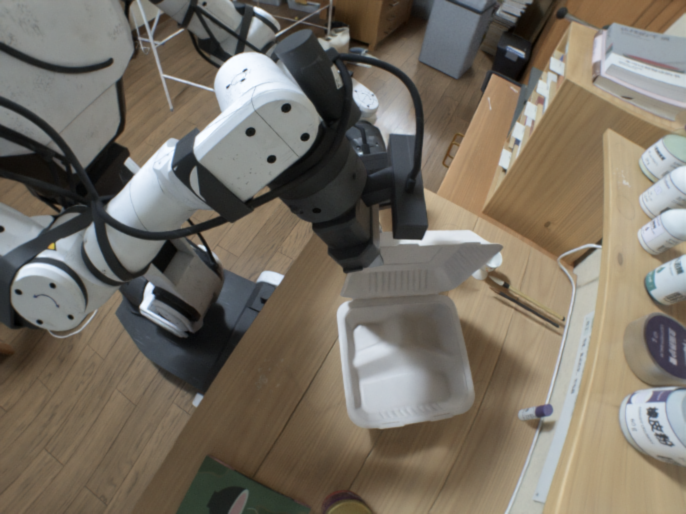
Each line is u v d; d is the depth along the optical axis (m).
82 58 0.314
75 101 0.335
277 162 0.260
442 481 0.586
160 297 0.804
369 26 2.276
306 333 0.703
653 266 0.350
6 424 1.145
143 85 2.156
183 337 1.244
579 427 0.260
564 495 0.232
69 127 0.355
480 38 2.215
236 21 0.528
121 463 1.137
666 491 0.239
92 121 0.390
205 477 0.542
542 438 0.610
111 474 1.111
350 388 0.578
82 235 0.300
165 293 0.789
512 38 2.366
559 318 0.725
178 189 0.256
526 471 0.591
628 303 0.322
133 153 1.845
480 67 2.536
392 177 0.355
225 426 0.608
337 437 0.617
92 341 1.350
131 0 0.424
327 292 0.745
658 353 0.265
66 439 1.145
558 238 0.818
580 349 0.643
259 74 0.244
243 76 0.249
